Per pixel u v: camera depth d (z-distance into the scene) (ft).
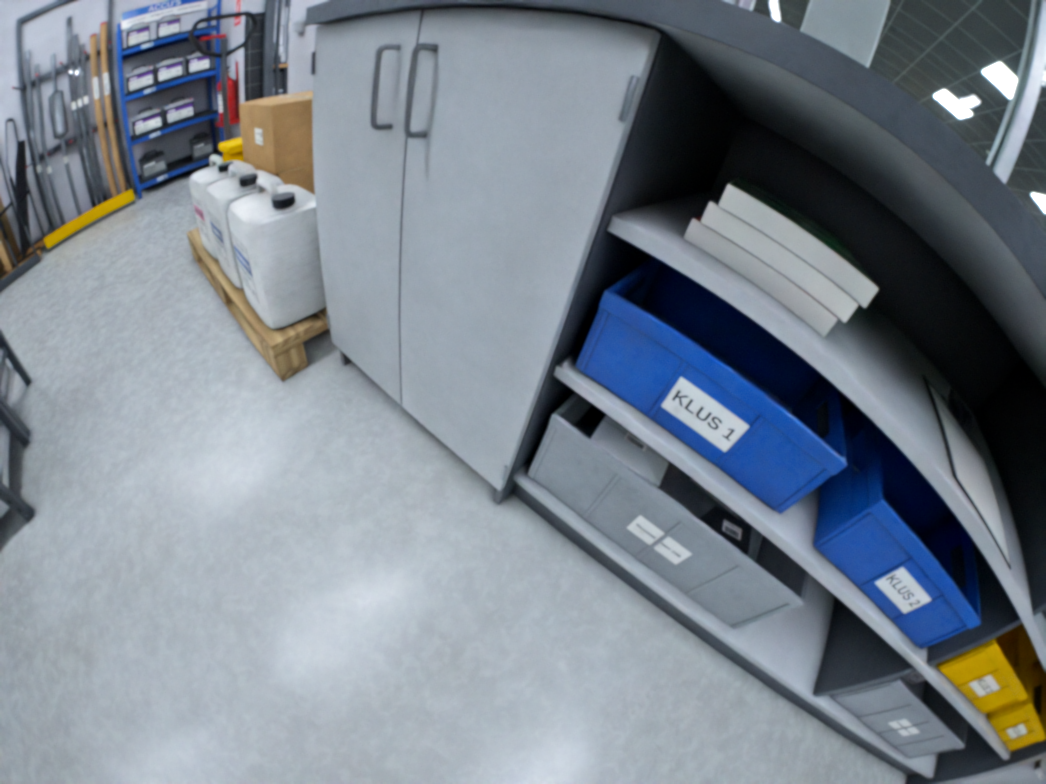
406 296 2.201
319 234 2.505
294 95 3.647
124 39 2.851
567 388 2.431
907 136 0.388
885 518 1.095
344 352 3.292
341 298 2.785
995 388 1.309
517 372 1.934
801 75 0.495
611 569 2.777
